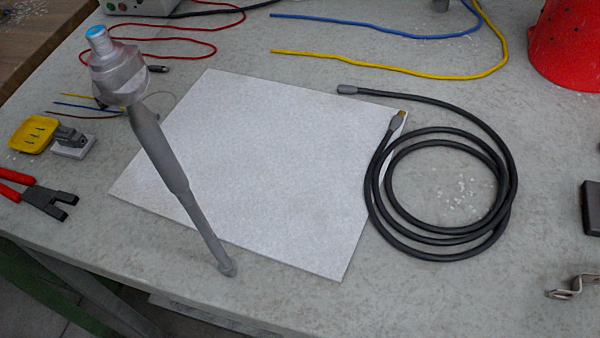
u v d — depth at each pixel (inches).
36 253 27.85
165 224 18.98
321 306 16.08
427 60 24.67
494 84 22.99
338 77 24.29
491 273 16.25
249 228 18.34
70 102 25.25
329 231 17.95
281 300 16.36
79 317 40.67
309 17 28.15
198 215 13.41
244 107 23.14
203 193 19.72
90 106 24.77
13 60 29.43
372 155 20.31
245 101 23.43
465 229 17.26
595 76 21.29
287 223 18.36
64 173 21.49
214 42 27.62
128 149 22.16
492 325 14.96
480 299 15.64
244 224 18.49
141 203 19.63
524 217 17.67
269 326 16.33
